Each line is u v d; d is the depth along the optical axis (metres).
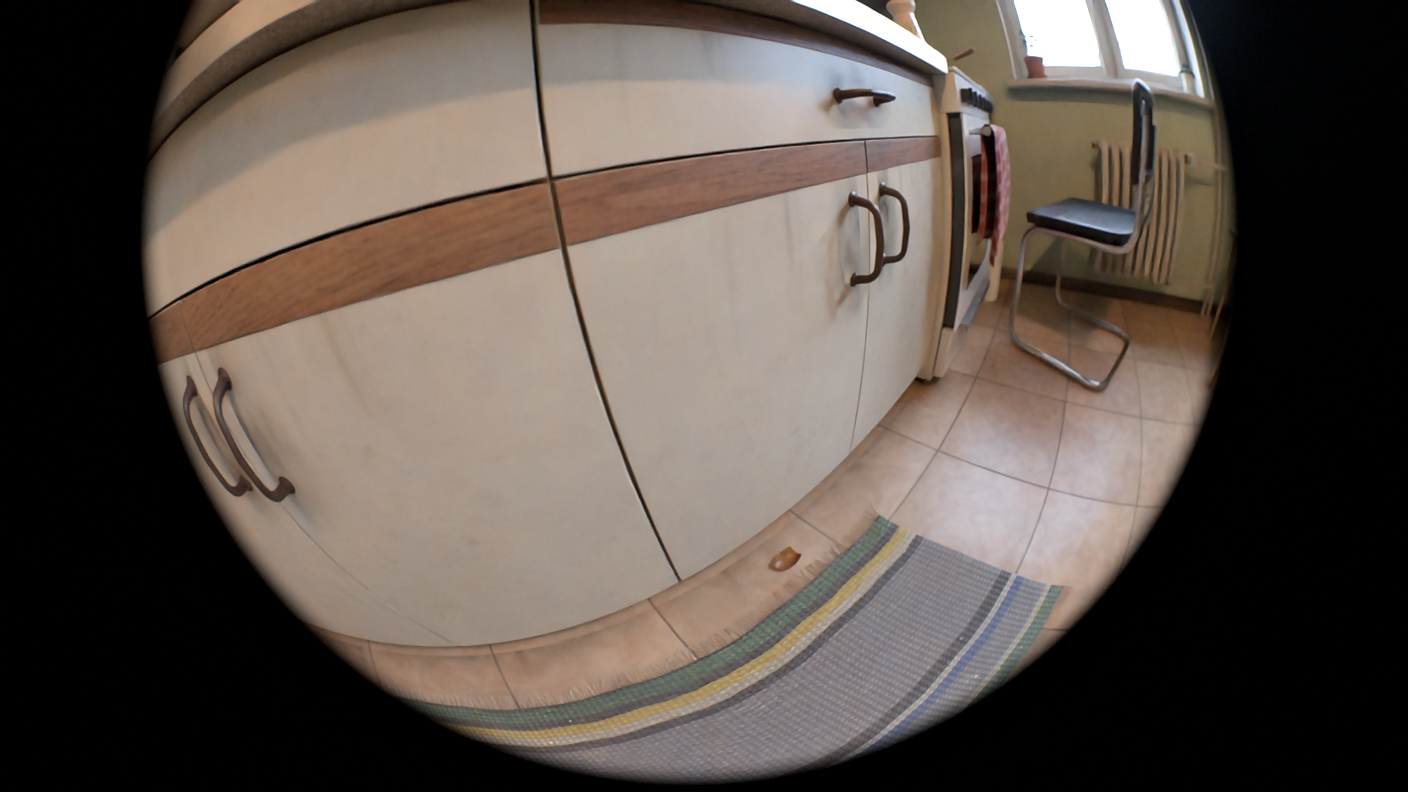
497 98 0.191
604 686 0.159
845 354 0.453
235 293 0.075
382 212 0.156
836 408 0.467
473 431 0.195
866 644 0.184
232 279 0.074
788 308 0.363
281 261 0.108
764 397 0.361
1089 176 0.733
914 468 0.529
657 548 0.303
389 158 0.156
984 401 0.620
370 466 0.141
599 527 0.258
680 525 0.318
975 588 0.183
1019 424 0.484
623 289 0.255
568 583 0.239
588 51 0.220
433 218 0.176
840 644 0.202
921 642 0.137
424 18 0.151
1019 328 0.830
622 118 0.241
